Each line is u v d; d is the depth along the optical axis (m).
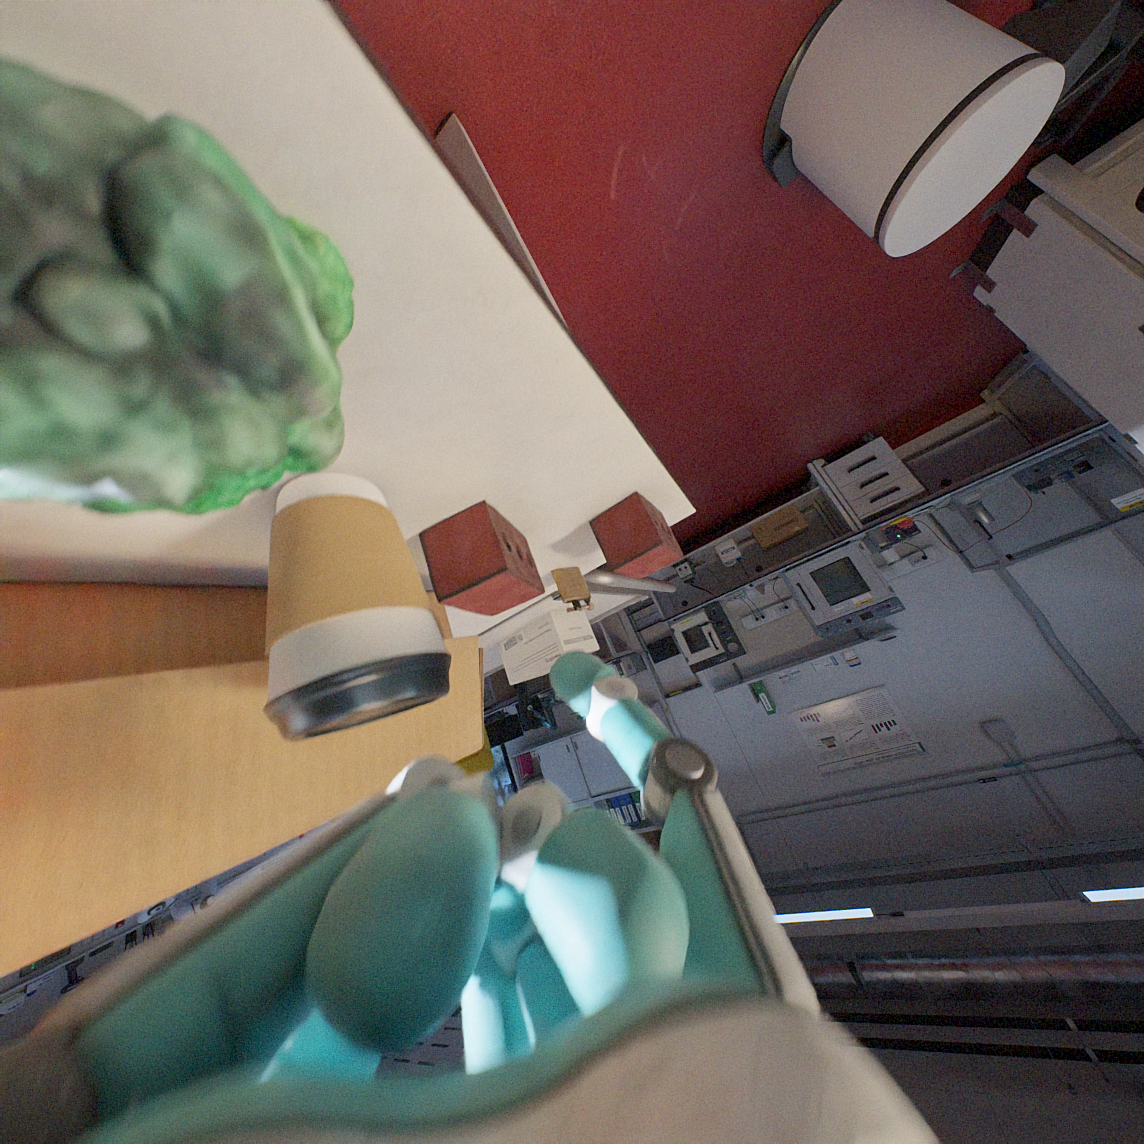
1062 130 1.066
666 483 0.302
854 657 3.206
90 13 0.058
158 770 0.142
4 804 0.114
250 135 0.074
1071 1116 1.760
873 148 0.690
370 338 0.117
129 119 0.060
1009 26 0.606
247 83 0.069
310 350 0.079
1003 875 2.791
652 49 0.675
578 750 4.317
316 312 0.089
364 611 0.131
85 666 0.152
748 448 2.413
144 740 0.140
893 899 3.079
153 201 0.056
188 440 0.081
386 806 0.063
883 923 2.210
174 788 0.145
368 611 0.131
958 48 0.600
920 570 3.200
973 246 1.468
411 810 0.052
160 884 0.138
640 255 1.008
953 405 3.183
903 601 3.236
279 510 0.151
